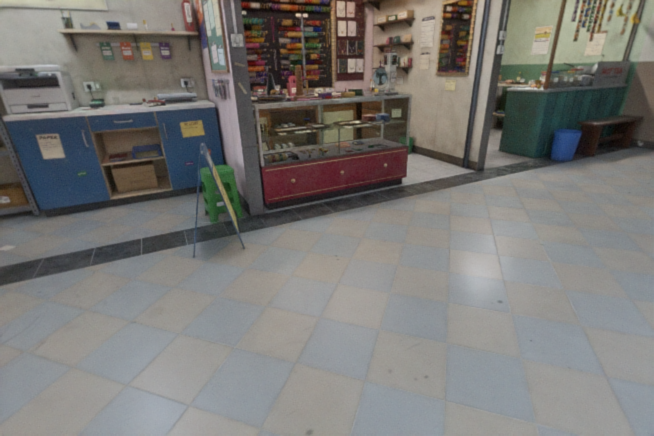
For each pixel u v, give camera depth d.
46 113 2.792
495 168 4.137
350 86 5.421
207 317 1.757
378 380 1.378
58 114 2.783
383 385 1.356
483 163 4.050
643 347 1.503
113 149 3.506
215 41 2.731
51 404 1.314
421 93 4.607
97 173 3.068
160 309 1.825
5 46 2.907
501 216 2.831
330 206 3.128
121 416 1.261
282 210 3.067
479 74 3.728
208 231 2.701
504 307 1.773
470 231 2.590
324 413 1.252
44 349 1.579
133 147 3.477
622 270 2.059
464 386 1.343
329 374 1.411
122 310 1.825
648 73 4.694
